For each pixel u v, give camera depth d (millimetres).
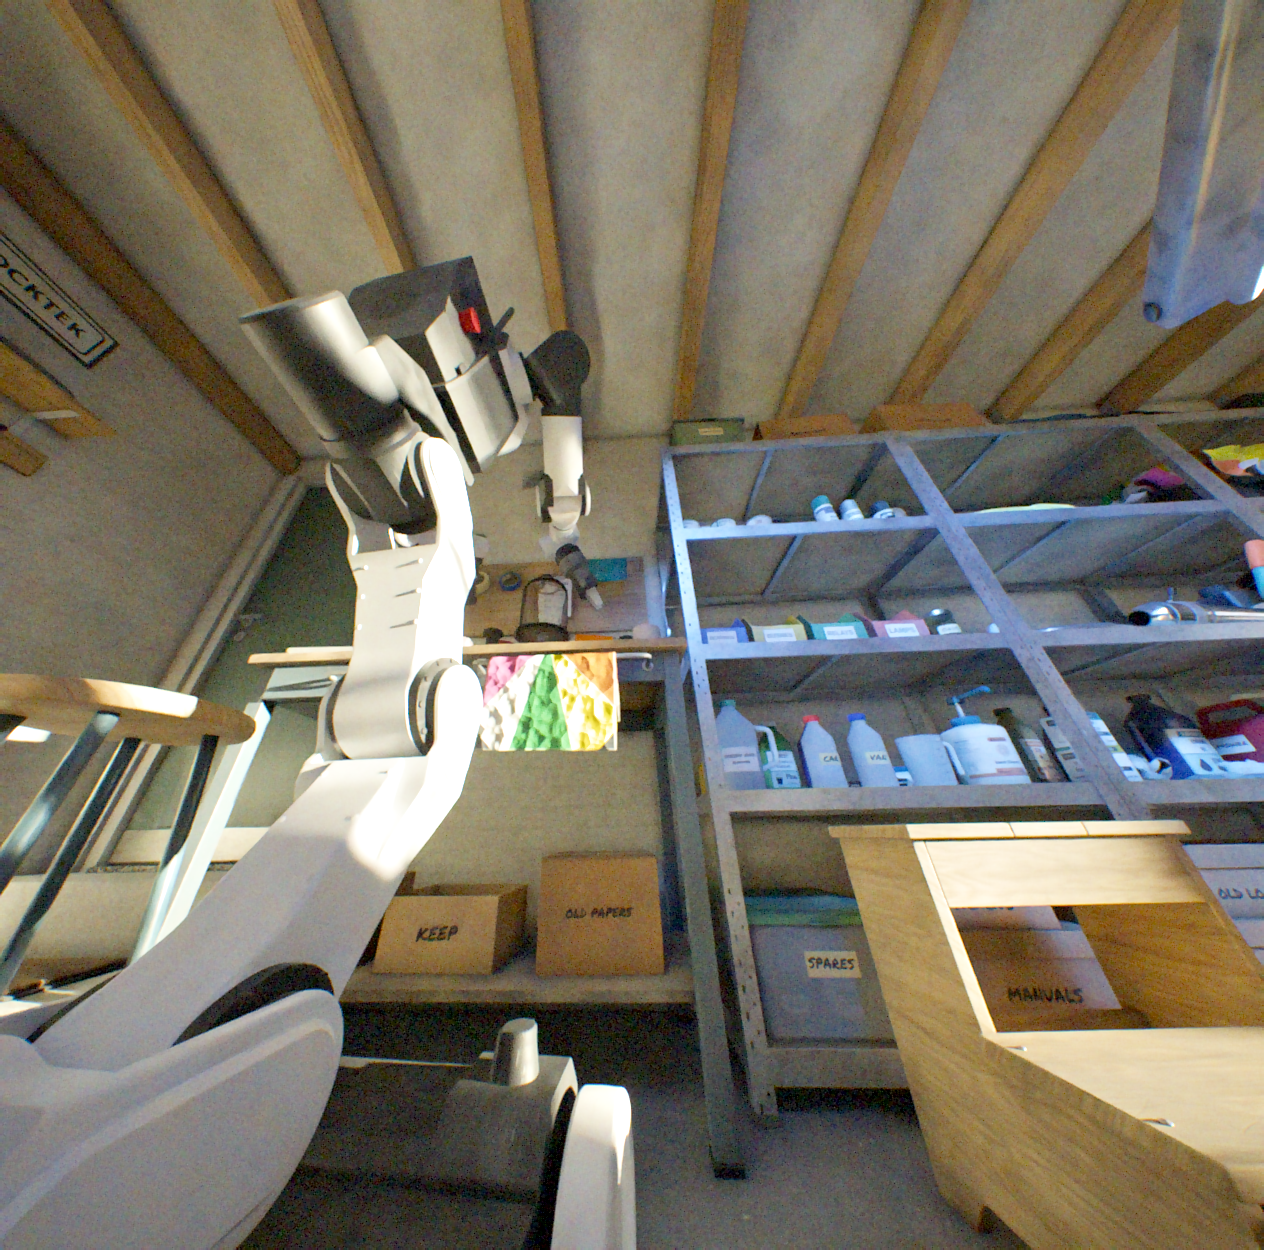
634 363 1911
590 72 1176
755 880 1160
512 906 883
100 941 955
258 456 2143
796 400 1943
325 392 428
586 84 1195
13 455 1254
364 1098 396
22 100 1205
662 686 1014
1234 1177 264
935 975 506
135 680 1559
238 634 1783
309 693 928
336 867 346
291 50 1135
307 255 1536
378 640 508
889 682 1348
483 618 1672
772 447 1460
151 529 1634
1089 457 1540
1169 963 545
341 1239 281
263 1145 228
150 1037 231
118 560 1522
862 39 1134
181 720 545
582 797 1305
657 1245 447
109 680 1480
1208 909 510
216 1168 205
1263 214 296
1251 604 1200
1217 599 1246
